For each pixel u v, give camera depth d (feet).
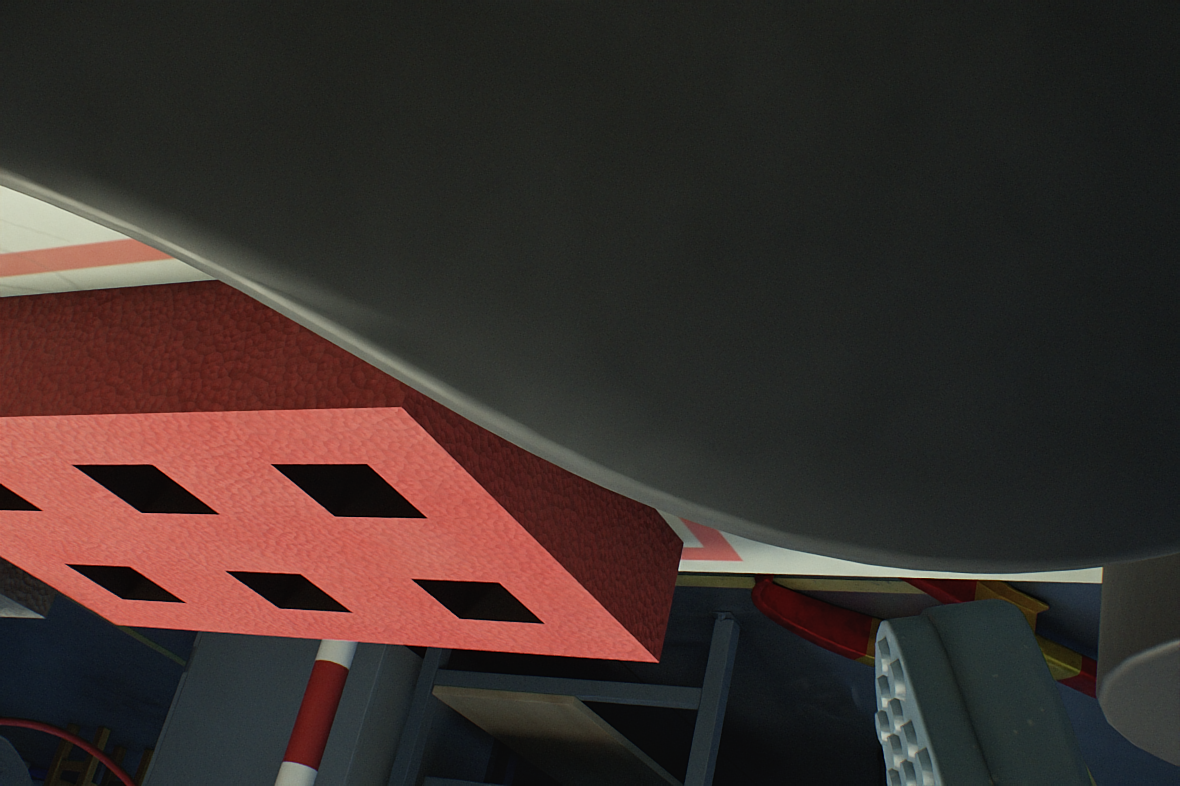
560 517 1.198
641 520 1.337
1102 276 0.596
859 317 0.578
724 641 8.983
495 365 0.568
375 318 0.568
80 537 1.428
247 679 10.506
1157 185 0.601
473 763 11.039
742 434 0.577
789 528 0.587
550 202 0.565
